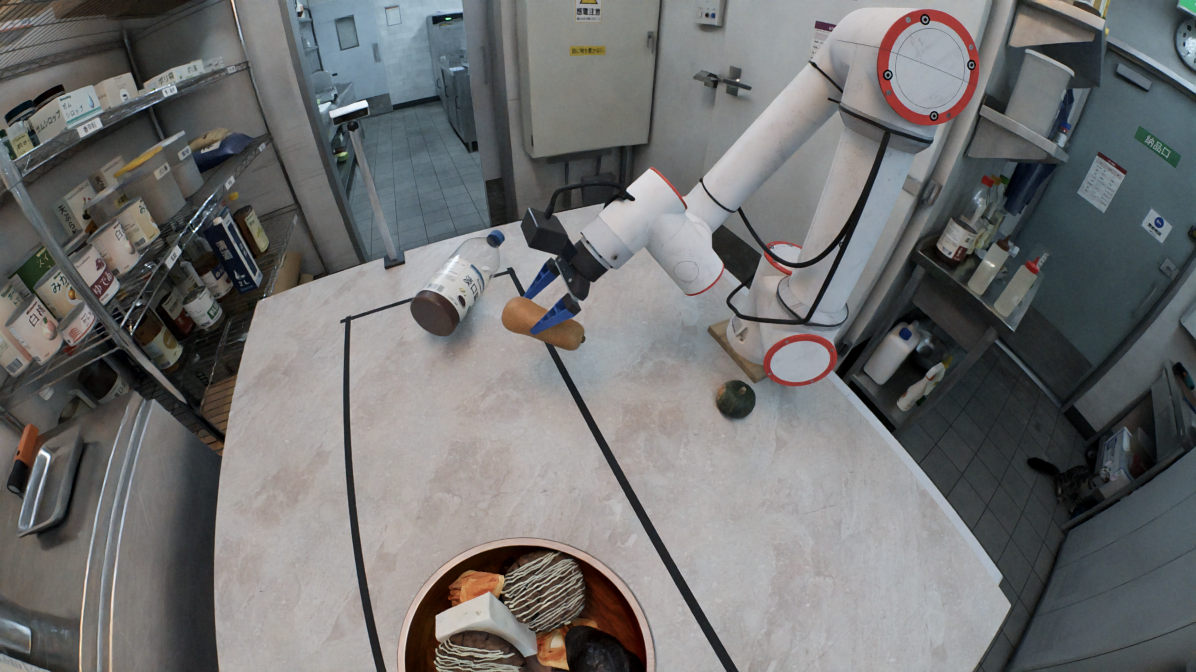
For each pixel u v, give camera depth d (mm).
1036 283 930
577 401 687
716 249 1837
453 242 1053
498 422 653
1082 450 1171
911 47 220
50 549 198
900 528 492
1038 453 1220
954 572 420
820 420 654
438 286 702
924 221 909
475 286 765
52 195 447
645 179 491
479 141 2044
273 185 1500
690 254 526
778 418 660
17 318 256
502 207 2416
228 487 513
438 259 994
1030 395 1491
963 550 442
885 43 228
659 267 975
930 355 1434
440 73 3966
